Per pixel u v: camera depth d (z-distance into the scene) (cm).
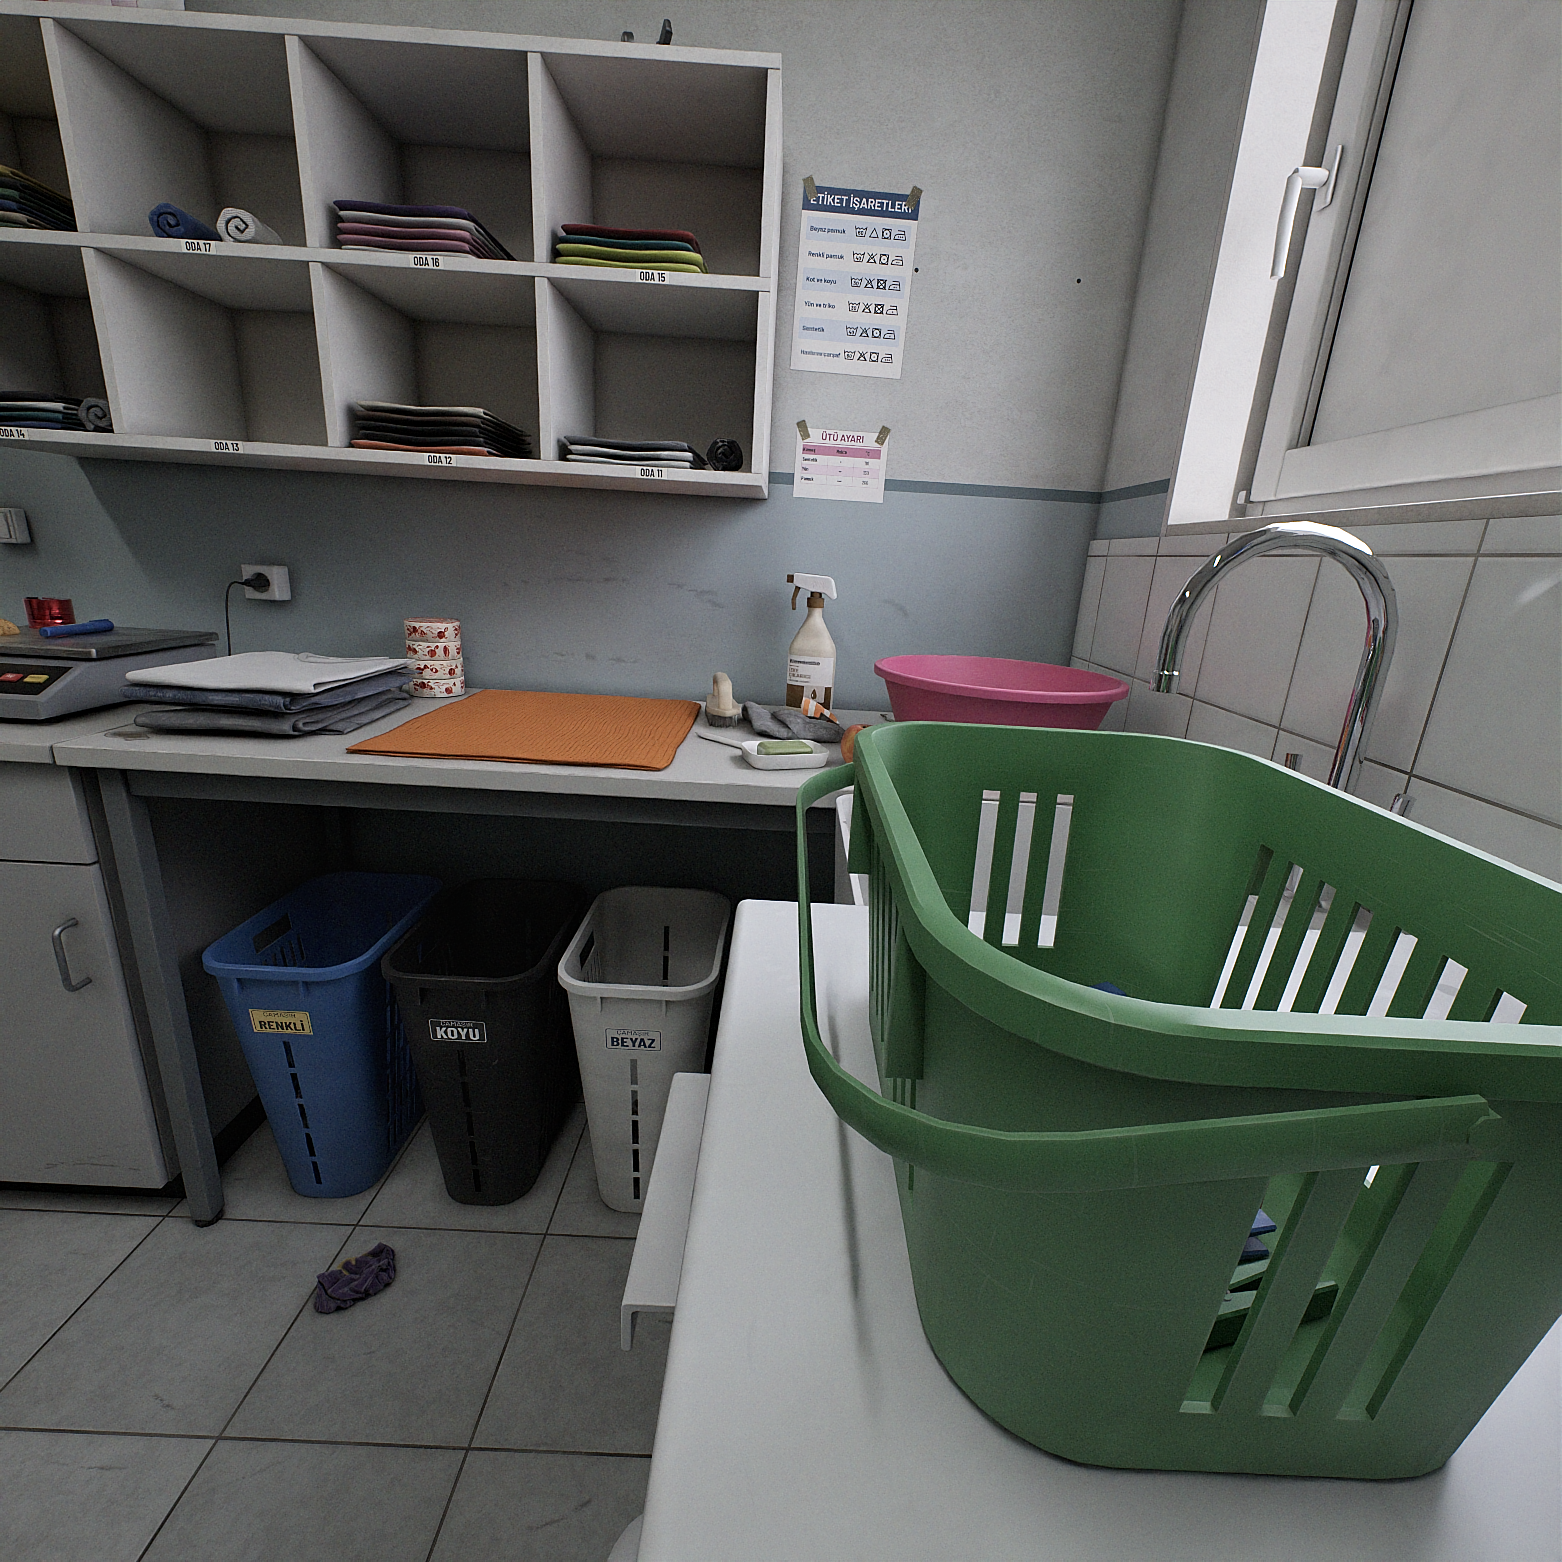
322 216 111.6
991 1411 16.6
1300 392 106.8
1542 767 59.0
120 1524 90.4
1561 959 17.0
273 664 124.9
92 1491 93.3
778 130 108.7
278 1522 91.5
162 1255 123.8
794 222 135.7
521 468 119.6
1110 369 142.3
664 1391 17.4
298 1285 120.2
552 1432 102.5
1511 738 61.7
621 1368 111.0
